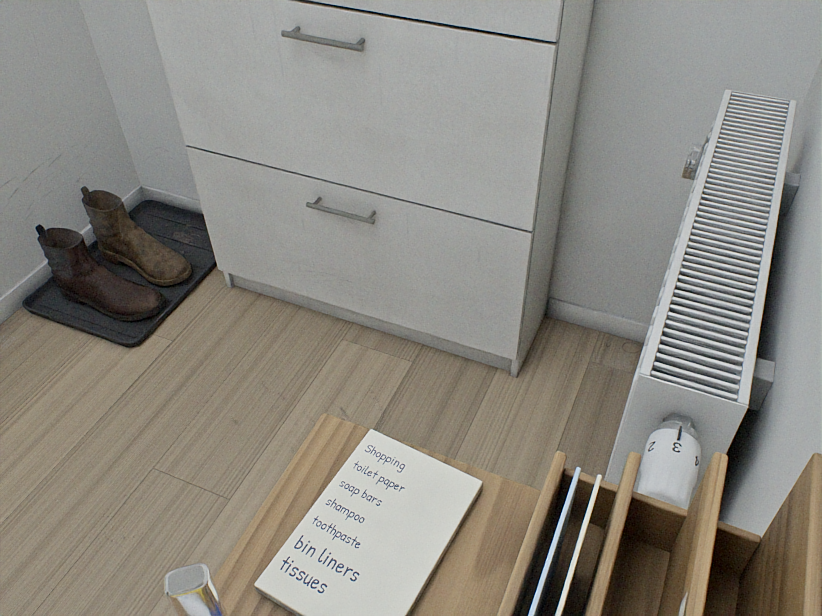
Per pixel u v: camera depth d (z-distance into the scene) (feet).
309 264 5.651
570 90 4.404
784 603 1.228
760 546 1.507
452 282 5.135
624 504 1.430
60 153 6.242
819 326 2.097
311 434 1.963
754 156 3.189
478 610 1.618
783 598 1.242
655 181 4.917
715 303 2.555
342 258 5.449
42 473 5.074
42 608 4.405
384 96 4.362
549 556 1.265
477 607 1.623
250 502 4.875
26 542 4.710
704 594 1.220
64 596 4.453
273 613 1.622
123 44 6.113
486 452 5.121
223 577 1.684
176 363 5.771
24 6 5.582
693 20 4.183
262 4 4.303
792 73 4.153
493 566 1.690
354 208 5.063
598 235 5.383
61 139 6.212
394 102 4.360
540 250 5.003
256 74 4.657
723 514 2.747
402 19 4.010
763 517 2.087
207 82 4.873
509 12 3.724
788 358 2.397
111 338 5.858
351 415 5.372
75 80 6.183
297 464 1.896
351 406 5.432
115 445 5.226
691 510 1.501
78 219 6.620
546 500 1.531
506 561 1.698
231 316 6.136
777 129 3.358
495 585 1.658
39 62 5.824
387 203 4.905
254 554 1.722
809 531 1.210
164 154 6.792
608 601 1.589
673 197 4.939
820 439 1.740
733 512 2.560
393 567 1.661
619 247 5.376
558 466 1.589
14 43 5.586
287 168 5.080
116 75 6.382
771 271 3.394
